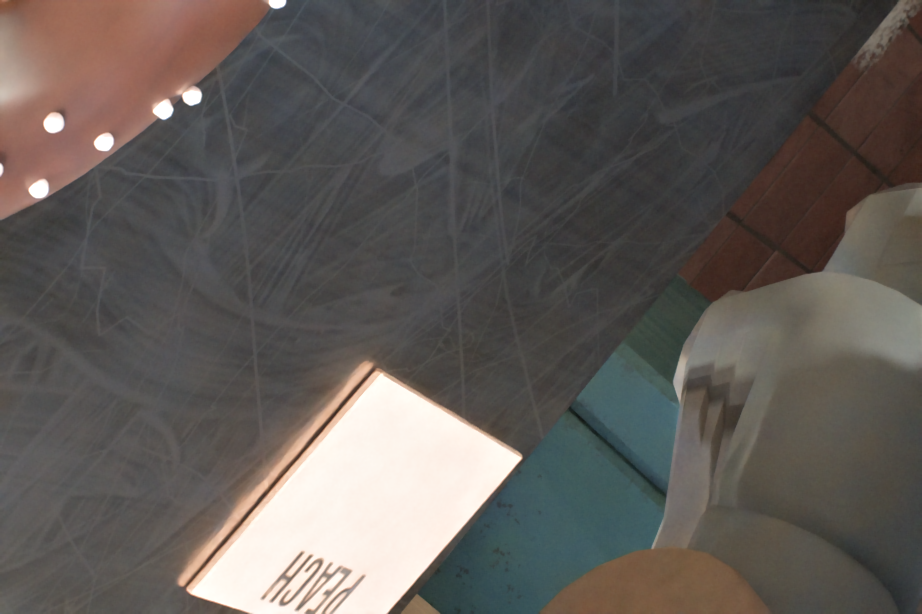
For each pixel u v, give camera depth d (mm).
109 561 425
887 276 122
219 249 385
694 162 491
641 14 434
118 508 415
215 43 271
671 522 111
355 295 426
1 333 357
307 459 449
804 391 109
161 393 400
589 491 1231
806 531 106
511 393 500
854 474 107
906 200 127
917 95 3153
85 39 262
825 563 105
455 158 420
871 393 109
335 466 459
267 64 361
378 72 384
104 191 352
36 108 260
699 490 110
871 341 110
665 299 1653
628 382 1233
